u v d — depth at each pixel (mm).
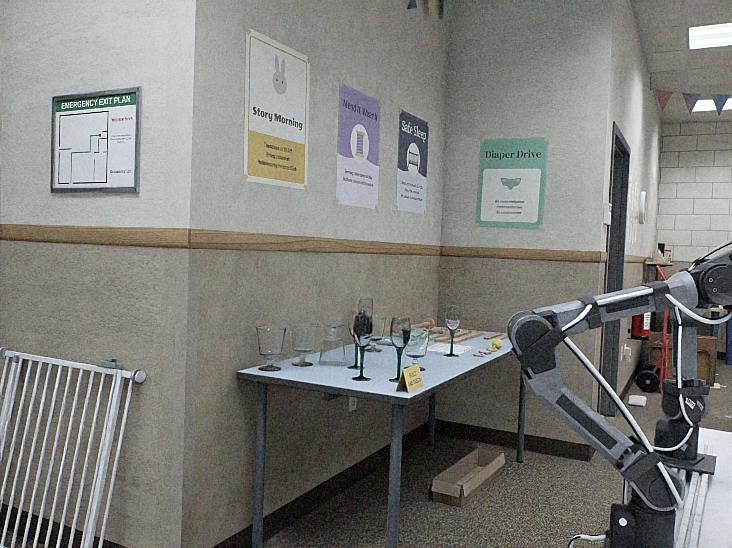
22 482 2550
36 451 2506
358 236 3165
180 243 2124
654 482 904
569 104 3778
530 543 2662
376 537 2661
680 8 4471
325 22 2787
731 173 7923
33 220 2487
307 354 2805
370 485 3247
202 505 2246
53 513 2257
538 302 3884
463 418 4122
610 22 3663
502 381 3998
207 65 2148
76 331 2384
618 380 5074
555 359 915
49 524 2250
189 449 2169
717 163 7990
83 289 2361
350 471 3220
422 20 3717
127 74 2234
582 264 3760
